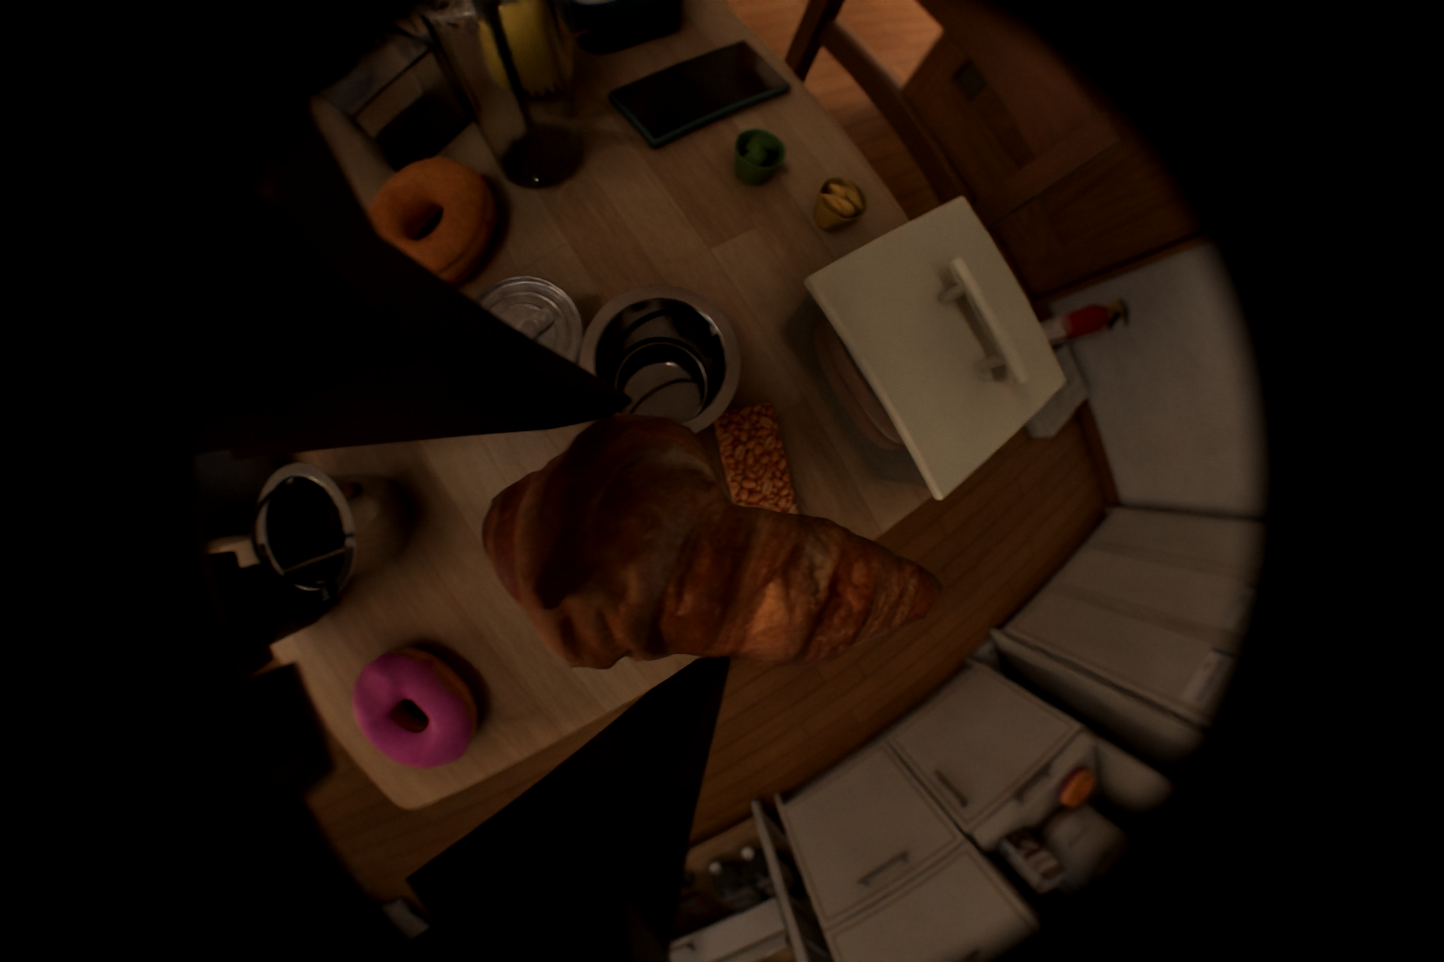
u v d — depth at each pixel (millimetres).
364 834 881
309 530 203
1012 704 830
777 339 270
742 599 82
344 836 870
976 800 673
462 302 50
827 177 270
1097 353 948
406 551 245
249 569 177
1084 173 689
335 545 223
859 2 964
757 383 270
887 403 201
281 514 179
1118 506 1116
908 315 199
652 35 239
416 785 250
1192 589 662
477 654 254
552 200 246
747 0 916
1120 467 1051
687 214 258
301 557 189
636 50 245
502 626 256
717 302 264
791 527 88
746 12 919
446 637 250
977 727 841
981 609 1100
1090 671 738
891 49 987
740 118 259
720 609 80
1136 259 696
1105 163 624
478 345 51
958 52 727
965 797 696
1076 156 238
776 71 250
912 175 1011
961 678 1017
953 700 967
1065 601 962
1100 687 695
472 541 251
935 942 448
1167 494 908
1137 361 834
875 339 197
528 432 253
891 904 565
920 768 840
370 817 885
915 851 648
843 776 955
